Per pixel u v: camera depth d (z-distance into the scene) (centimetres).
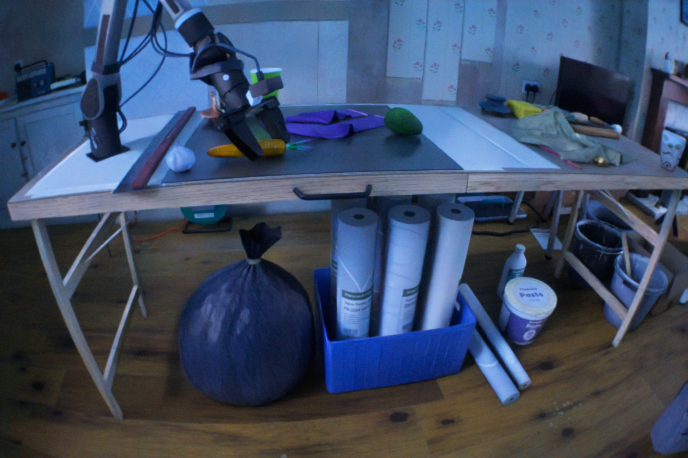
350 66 206.8
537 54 219.9
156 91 164.1
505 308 126.8
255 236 95.7
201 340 89.9
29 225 179.4
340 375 103.9
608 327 130.9
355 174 63.0
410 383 113.0
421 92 221.5
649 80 209.5
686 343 114.8
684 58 204.3
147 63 156.2
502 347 120.0
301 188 62.4
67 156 72.0
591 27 214.0
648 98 217.0
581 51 222.6
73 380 96.4
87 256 81.3
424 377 112.1
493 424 97.5
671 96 204.8
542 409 100.3
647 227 103.3
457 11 199.4
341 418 100.8
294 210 208.2
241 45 163.2
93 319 124.1
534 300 122.4
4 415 72.3
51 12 145.8
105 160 68.2
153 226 189.6
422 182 66.0
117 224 189.4
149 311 133.2
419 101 224.1
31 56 154.4
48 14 145.7
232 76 62.2
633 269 137.2
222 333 88.8
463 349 109.1
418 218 92.8
